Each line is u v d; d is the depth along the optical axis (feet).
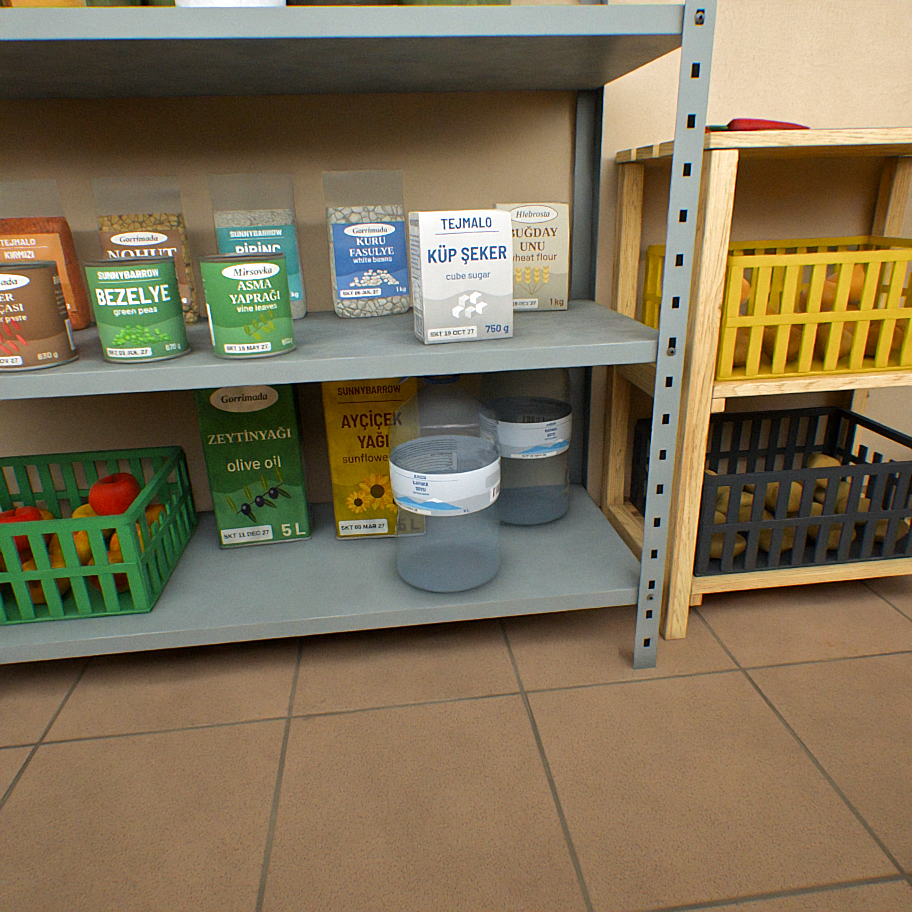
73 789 2.754
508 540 3.677
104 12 2.164
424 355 2.680
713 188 2.758
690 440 3.152
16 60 2.447
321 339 3.019
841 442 4.434
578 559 3.462
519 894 2.282
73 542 2.961
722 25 3.588
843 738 2.884
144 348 2.644
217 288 2.583
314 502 4.279
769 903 2.227
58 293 2.645
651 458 2.941
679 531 3.321
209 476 3.528
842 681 3.217
